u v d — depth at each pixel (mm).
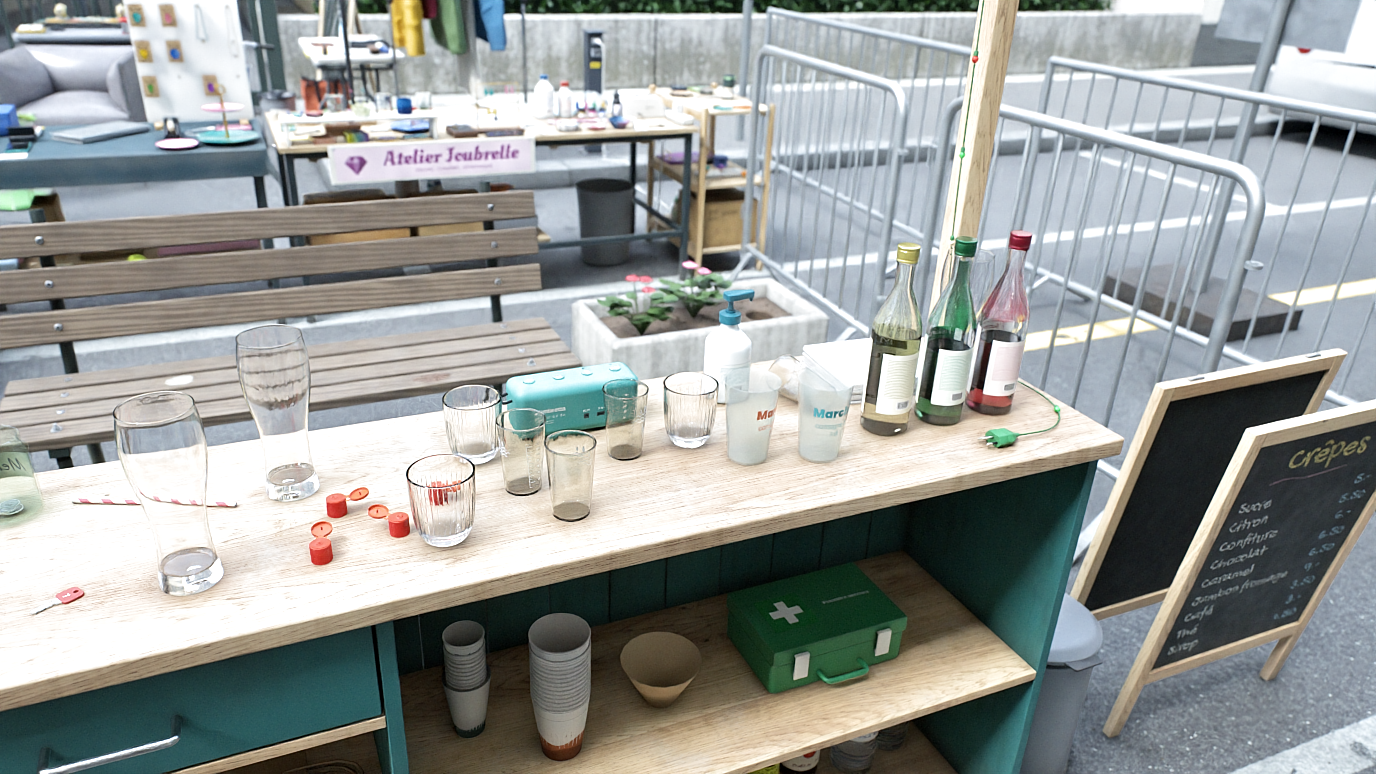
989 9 1560
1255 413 2120
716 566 1833
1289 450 1852
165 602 1076
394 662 1153
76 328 2622
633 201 5273
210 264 2718
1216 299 4561
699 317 3302
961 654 1739
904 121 3386
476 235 2991
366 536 1200
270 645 1055
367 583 1118
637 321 3030
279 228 2768
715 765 1493
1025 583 1699
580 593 1728
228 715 1092
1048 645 1687
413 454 1383
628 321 3247
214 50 4057
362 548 1178
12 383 2593
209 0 3979
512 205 3016
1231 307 2436
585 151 6736
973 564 1821
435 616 1623
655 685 1634
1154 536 2227
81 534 1185
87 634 1027
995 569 1766
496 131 4225
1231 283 2416
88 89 6156
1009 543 1721
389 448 1396
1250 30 4291
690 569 1809
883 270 3621
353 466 1348
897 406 1455
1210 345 2494
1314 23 4044
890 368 1428
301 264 2810
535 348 2919
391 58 6217
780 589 1741
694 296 3216
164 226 2655
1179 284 4737
